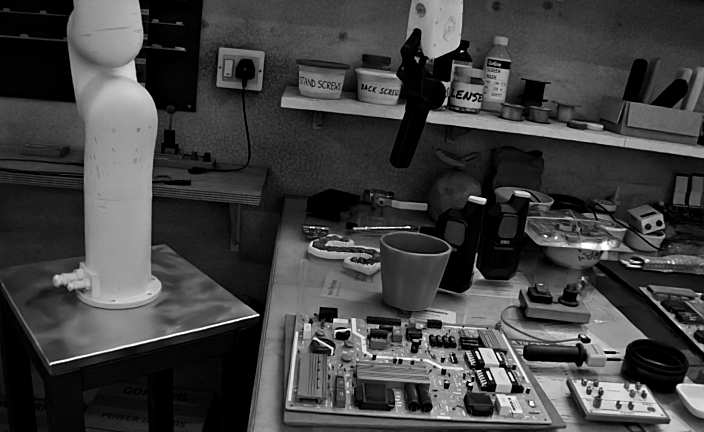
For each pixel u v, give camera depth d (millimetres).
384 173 1493
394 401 656
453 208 988
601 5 1419
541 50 1439
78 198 1439
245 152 1447
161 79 1372
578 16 1423
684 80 1256
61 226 1455
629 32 1445
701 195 1593
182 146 1428
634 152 1538
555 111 1487
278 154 1456
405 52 896
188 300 898
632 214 1401
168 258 1041
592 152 1527
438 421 649
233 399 900
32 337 736
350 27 1385
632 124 1287
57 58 1334
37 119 1375
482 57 1432
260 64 1352
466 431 663
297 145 1454
